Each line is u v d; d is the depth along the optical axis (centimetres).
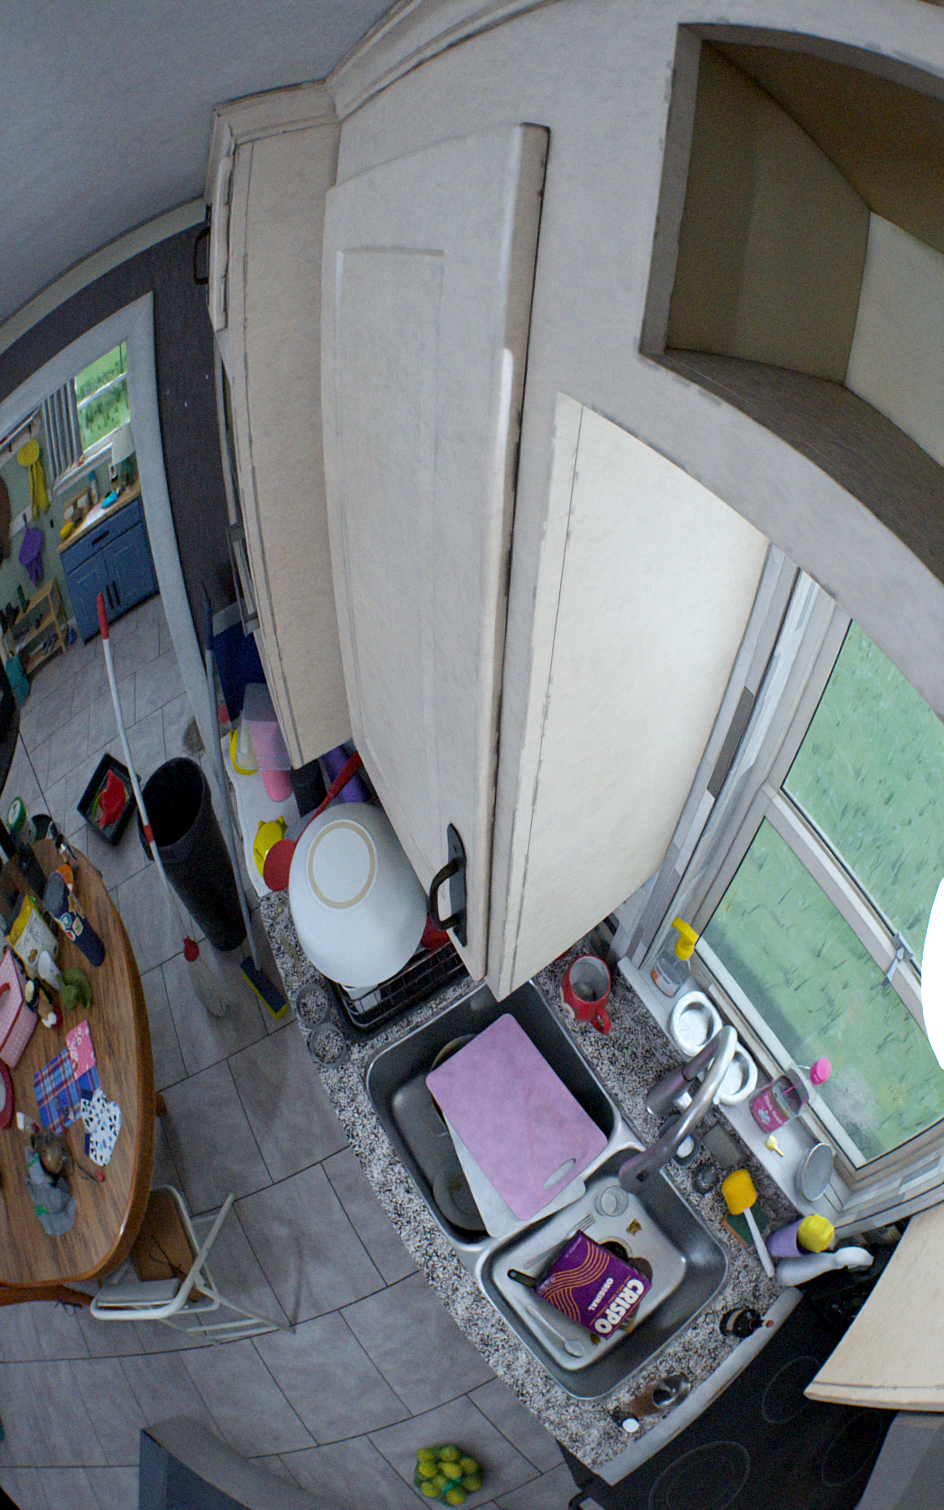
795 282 24.0
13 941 67.6
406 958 83.9
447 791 50.7
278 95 24.0
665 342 20.3
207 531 120.7
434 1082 95.3
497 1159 85.8
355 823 82.1
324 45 17.7
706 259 19.6
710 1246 77.0
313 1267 115.5
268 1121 145.9
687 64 10.6
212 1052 154.7
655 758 57.6
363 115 29.5
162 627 292.1
